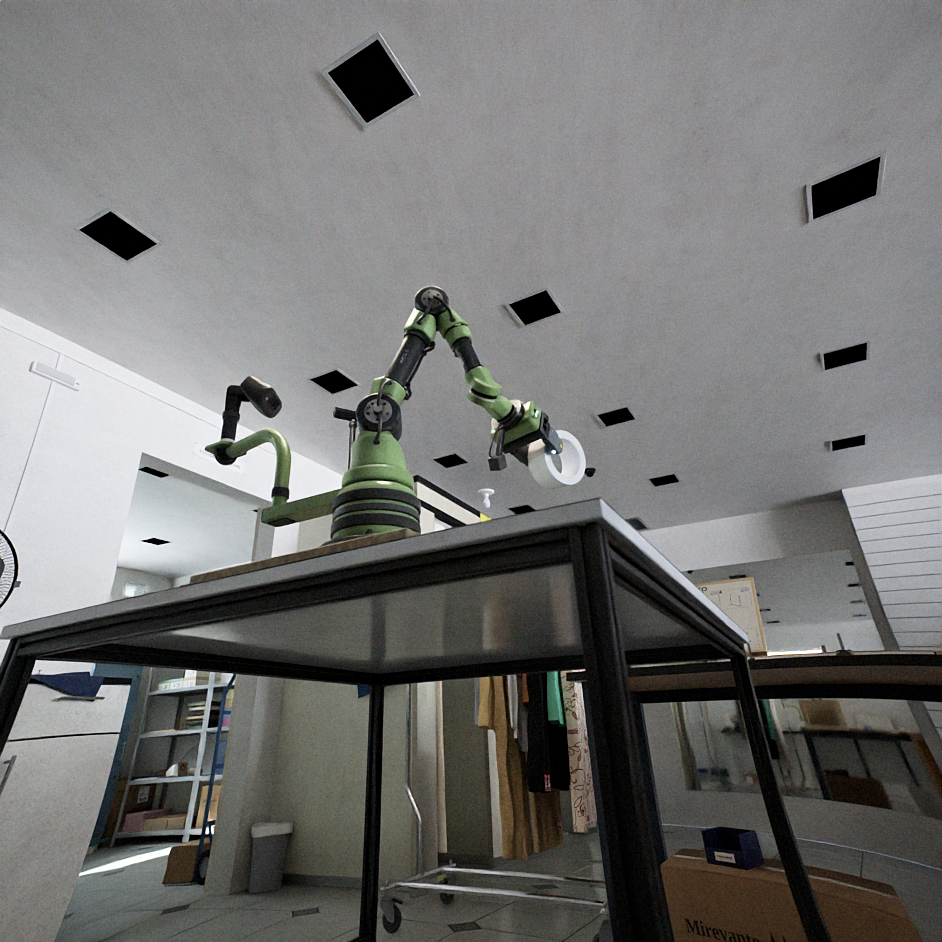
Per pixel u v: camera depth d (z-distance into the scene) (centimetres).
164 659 123.4
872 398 401.7
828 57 206.0
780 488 540.2
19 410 296.5
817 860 420.3
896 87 217.7
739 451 469.3
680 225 262.7
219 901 322.6
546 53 197.3
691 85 208.7
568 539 62.4
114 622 93.3
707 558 603.4
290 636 116.2
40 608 284.5
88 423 322.5
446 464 476.7
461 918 260.6
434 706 344.6
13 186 241.1
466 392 379.8
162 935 281.8
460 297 299.3
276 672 145.8
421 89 206.2
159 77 203.0
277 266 277.9
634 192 246.3
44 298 295.5
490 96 208.9
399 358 110.6
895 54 208.9
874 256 285.2
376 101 209.3
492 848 363.3
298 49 194.7
